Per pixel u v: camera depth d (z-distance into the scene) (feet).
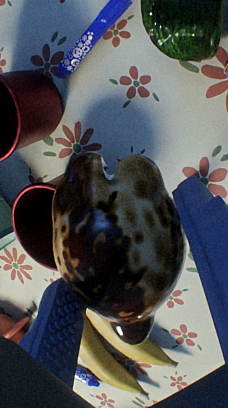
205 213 0.355
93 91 1.267
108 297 0.441
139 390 1.566
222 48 1.039
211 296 0.251
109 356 1.591
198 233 0.333
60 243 0.458
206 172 1.191
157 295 0.454
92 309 0.475
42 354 0.383
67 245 0.446
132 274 0.426
